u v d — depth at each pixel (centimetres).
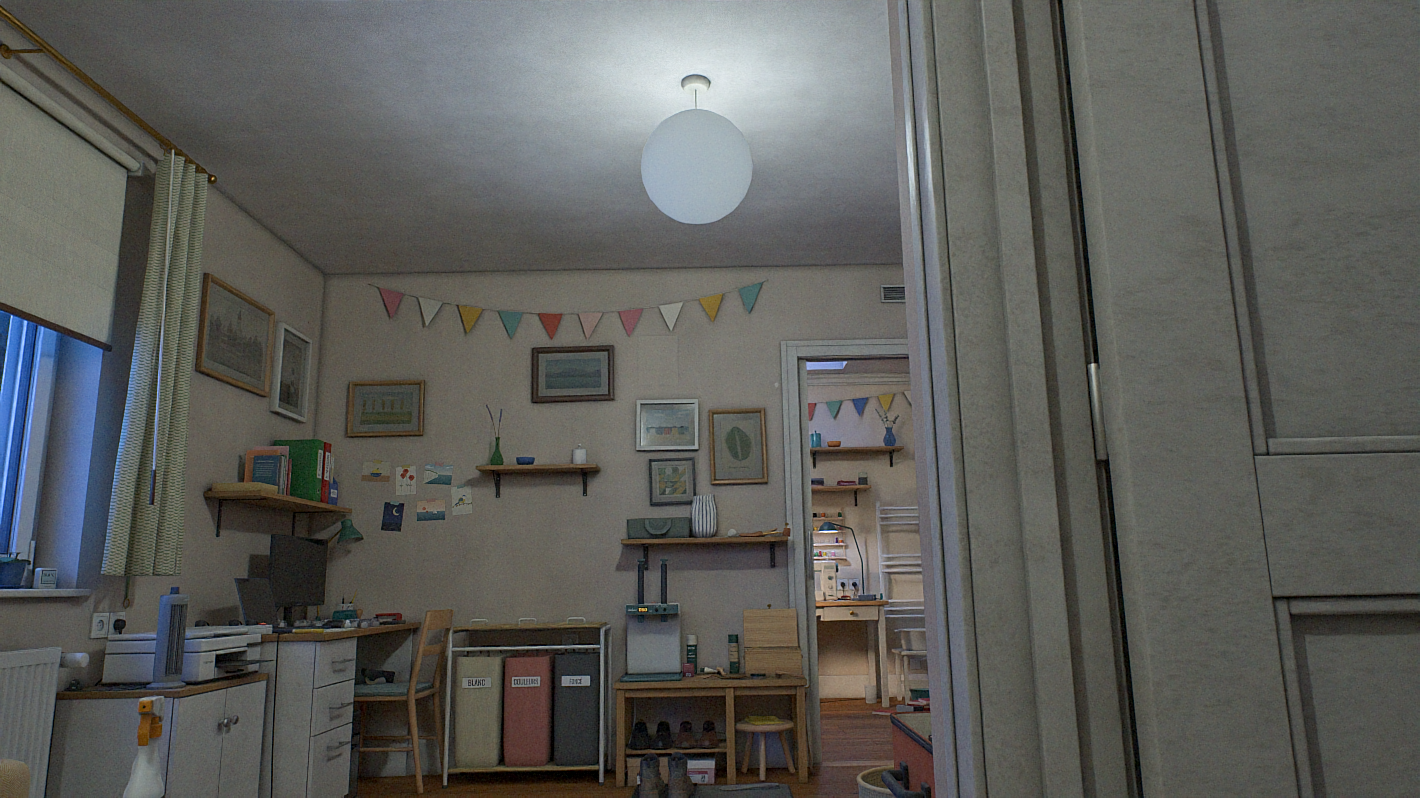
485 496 496.8
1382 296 86.1
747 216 449.6
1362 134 89.3
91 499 323.1
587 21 292.1
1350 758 78.3
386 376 509.7
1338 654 80.0
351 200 422.5
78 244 316.3
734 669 470.8
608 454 501.1
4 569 290.0
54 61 308.4
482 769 436.3
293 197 418.1
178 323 342.2
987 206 91.8
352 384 506.3
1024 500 84.9
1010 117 92.3
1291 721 77.9
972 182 92.3
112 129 338.2
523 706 443.9
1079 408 87.8
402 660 475.6
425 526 493.7
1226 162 87.7
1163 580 79.9
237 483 395.7
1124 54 89.6
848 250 498.3
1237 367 83.4
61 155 309.6
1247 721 77.6
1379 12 91.7
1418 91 90.0
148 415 334.0
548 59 312.7
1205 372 83.4
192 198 352.4
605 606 485.4
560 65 316.5
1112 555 85.7
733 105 345.1
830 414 791.5
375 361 511.4
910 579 764.4
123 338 342.2
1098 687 82.8
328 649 372.5
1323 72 90.6
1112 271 85.4
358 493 497.2
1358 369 84.8
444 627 454.4
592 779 448.1
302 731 358.3
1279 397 84.5
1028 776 81.4
